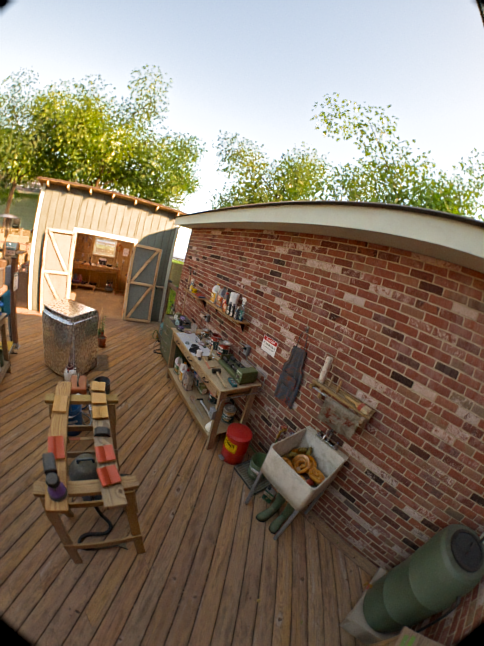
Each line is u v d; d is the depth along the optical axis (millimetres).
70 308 2466
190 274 4324
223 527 1420
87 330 2631
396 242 1316
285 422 2214
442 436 985
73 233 3822
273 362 2448
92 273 6924
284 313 2377
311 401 1988
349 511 1424
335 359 1836
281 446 1695
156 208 4879
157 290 5709
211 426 2263
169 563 957
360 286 1693
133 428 2223
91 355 2822
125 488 931
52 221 3467
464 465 773
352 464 1536
